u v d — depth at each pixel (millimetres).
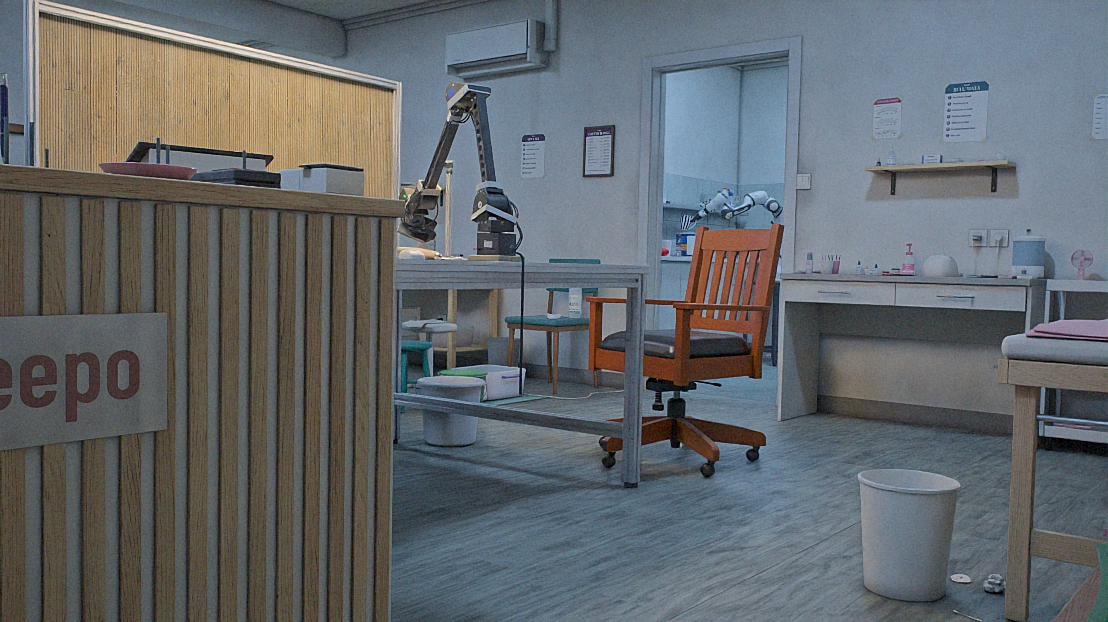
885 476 2526
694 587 2401
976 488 3587
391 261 1615
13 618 1171
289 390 1467
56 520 1205
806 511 3185
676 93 8268
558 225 6573
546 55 6572
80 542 1238
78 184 1201
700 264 4270
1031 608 2308
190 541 1351
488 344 6598
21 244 1156
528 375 6777
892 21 5124
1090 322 2392
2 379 1143
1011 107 4770
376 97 4090
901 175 5115
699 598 2322
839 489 3517
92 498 1239
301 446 1500
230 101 3523
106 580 1267
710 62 5813
